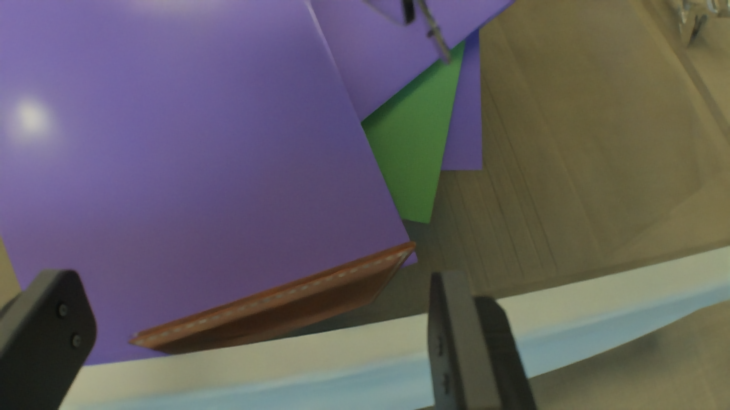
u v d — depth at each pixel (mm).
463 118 233
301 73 199
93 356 210
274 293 146
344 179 200
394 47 215
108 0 202
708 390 264
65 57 204
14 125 207
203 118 202
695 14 361
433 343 103
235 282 204
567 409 258
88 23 203
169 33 202
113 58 203
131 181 205
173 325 139
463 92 232
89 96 205
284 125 201
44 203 208
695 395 262
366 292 212
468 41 231
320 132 200
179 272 205
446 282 100
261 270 204
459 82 232
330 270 150
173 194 204
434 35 80
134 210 205
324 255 202
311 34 198
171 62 202
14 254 210
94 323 115
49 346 96
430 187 226
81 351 108
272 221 202
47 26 204
